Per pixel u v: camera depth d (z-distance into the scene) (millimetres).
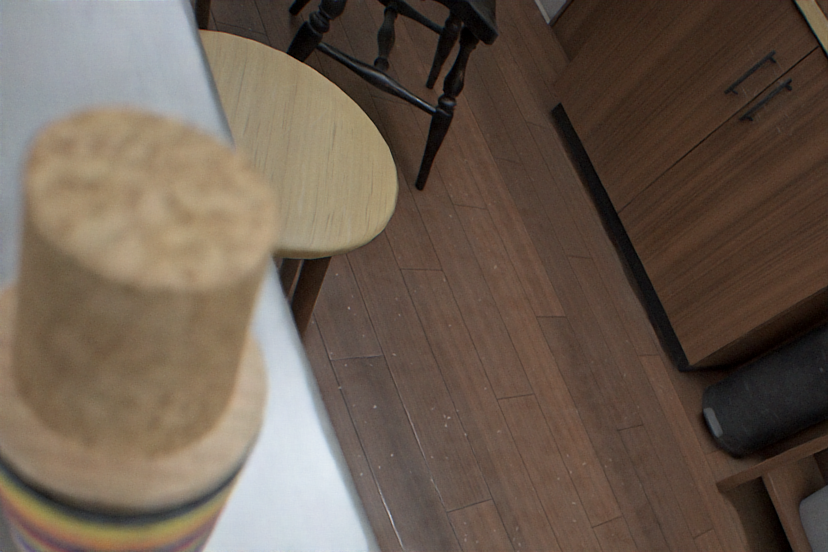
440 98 1142
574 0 2005
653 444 1667
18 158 84
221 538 96
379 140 670
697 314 1711
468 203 1433
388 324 1159
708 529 1731
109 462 52
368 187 635
